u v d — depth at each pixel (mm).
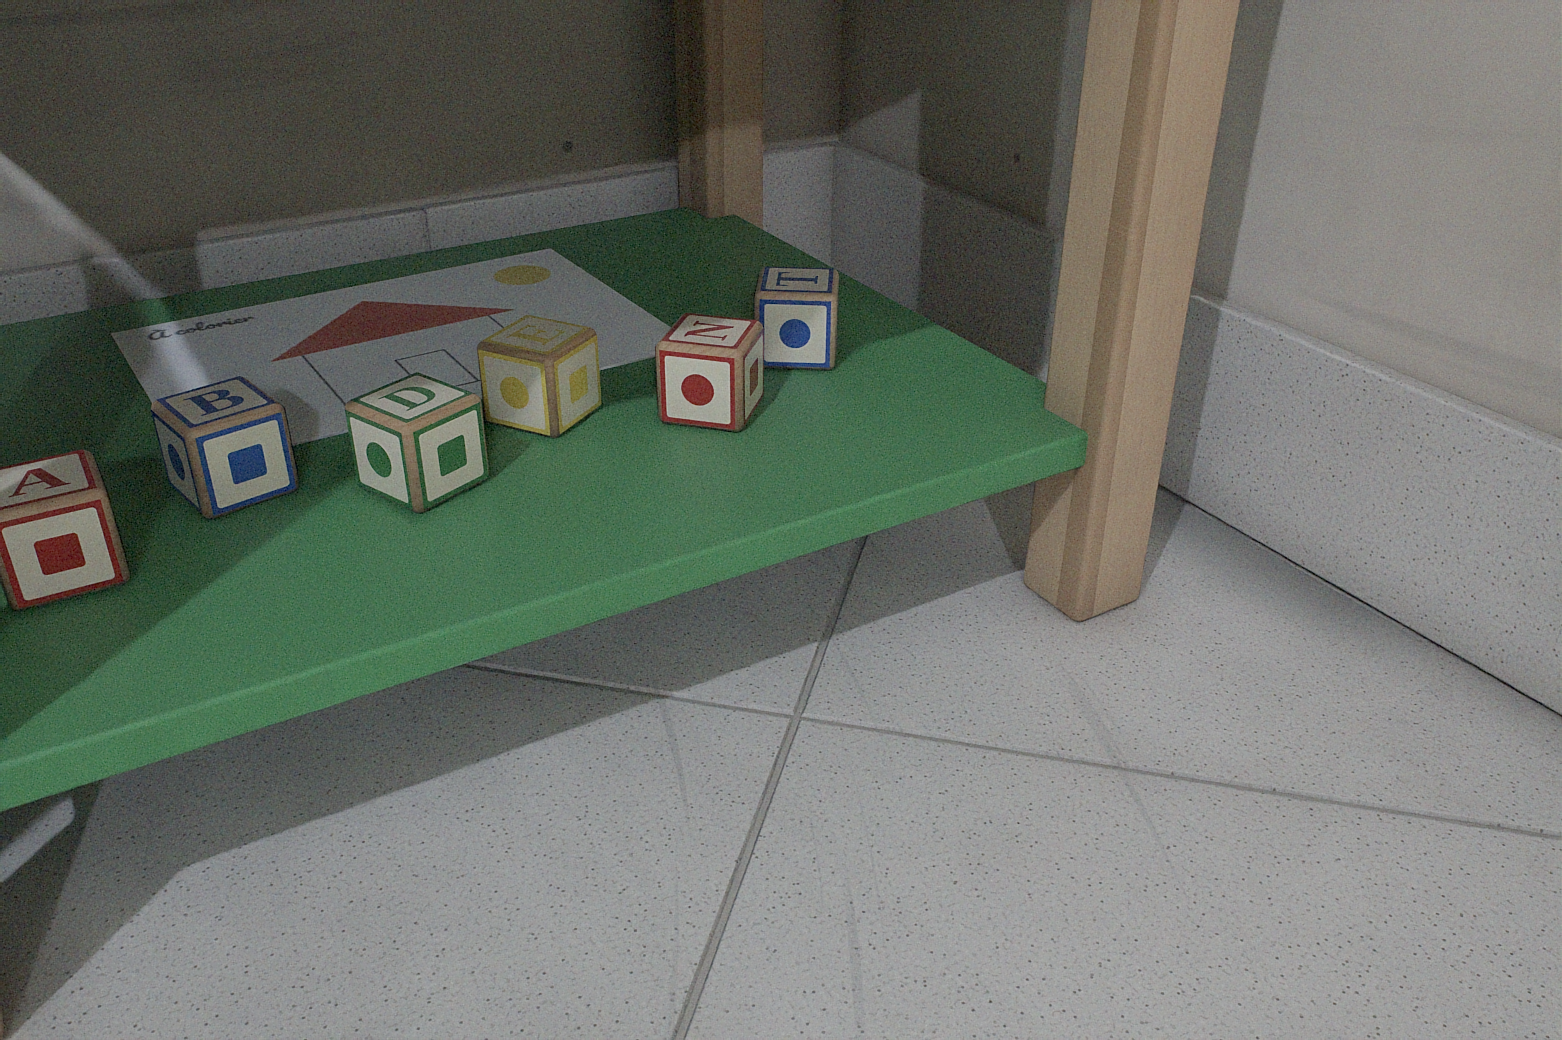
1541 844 447
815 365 563
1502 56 468
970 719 502
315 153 671
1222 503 621
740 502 469
